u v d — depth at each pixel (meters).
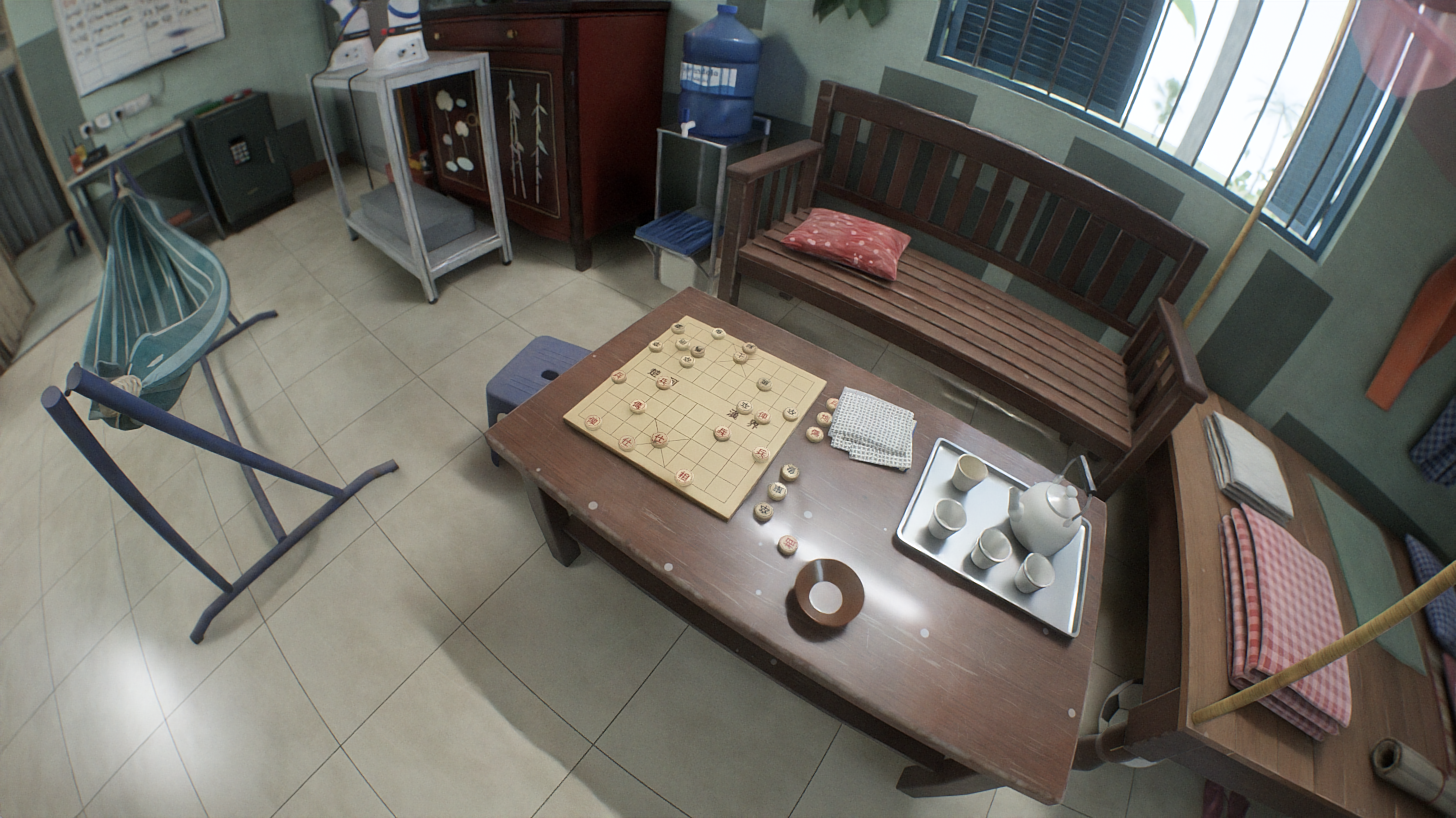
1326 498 0.888
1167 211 1.037
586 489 0.728
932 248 1.579
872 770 0.846
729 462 0.779
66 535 0.758
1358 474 0.892
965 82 1.191
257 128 1.904
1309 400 0.957
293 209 2.345
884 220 1.622
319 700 0.766
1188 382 0.809
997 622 0.635
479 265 1.948
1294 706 0.446
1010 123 1.188
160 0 1.125
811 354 1.010
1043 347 1.224
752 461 0.785
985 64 1.207
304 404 1.313
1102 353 1.269
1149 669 0.689
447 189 2.209
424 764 0.742
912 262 1.449
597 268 1.994
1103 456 1.053
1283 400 1.025
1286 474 0.944
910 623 0.630
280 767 0.643
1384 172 0.519
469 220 1.815
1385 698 0.439
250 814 0.552
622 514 0.706
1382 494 0.834
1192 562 0.714
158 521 0.470
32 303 1.438
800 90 1.493
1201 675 0.552
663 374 0.901
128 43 1.100
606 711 0.887
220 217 2.200
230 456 0.566
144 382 0.427
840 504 0.760
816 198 1.719
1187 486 0.858
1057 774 0.477
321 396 1.347
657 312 1.053
